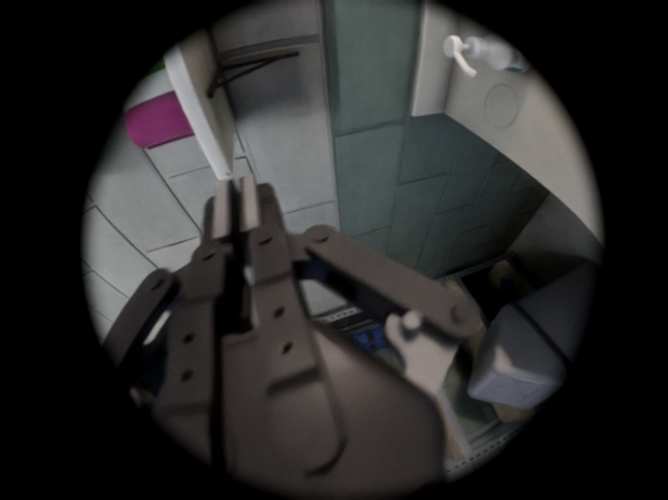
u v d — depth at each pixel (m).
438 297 0.062
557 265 1.171
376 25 0.383
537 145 0.350
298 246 0.081
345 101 0.485
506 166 0.825
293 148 0.533
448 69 0.467
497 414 1.211
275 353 0.050
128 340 0.057
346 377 0.052
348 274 0.068
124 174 0.434
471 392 0.879
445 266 1.363
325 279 0.087
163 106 0.255
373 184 0.695
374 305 0.073
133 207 0.498
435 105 0.531
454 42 0.266
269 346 0.051
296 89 0.437
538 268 1.307
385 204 0.780
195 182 0.514
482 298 1.707
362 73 0.449
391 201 0.779
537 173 0.367
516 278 1.389
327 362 0.054
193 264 0.072
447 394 1.328
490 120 0.428
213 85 0.278
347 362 0.054
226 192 0.094
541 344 0.710
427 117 0.573
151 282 0.066
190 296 0.065
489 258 1.519
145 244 0.589
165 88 0.353
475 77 0.422
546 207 1.157
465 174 0.789
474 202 0.948
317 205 0.692
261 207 0.094
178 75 0.201
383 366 0.055
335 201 0.705
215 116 0.284
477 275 1.714
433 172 0.734
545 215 1.177
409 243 1.027
